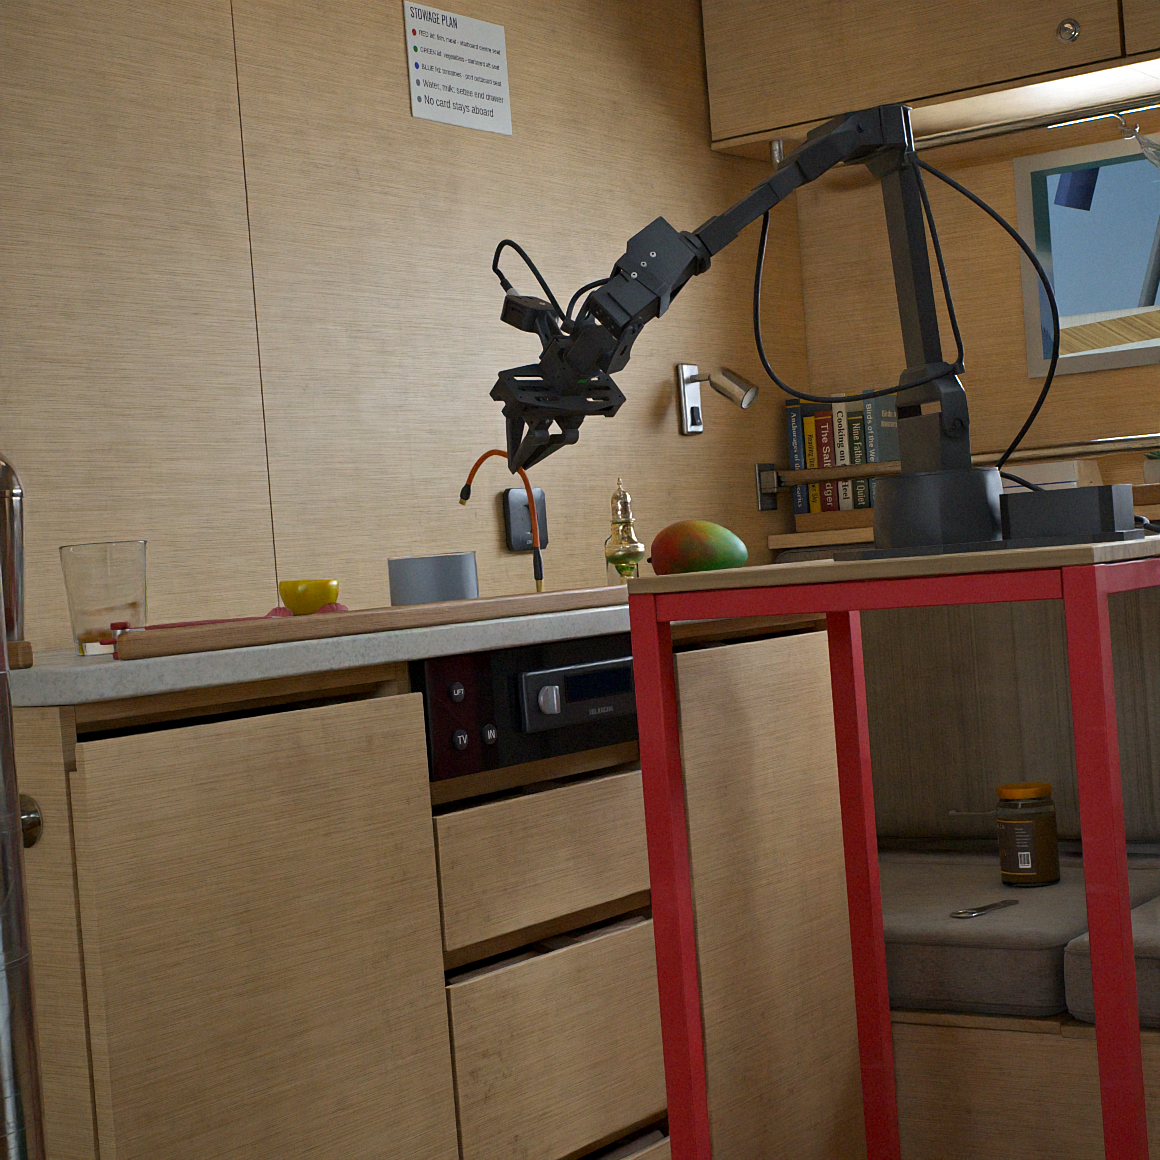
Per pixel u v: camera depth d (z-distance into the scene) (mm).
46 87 2218
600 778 2261
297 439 2501
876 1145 2454
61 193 2227
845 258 3478
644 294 2033
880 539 2147
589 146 3032
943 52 3063
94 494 2240
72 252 2234
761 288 3409
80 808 1643
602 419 3020
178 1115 1697
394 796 1933
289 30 2529
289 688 1858
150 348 2317
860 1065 2461
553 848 2127
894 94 3111
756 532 3352
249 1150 1759
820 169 2081
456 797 2076
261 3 2492
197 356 2375
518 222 2882
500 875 2054
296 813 1827
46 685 1635
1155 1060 2503
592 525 2985
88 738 2003
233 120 2443
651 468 3116
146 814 1687
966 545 2051
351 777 1887
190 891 1721
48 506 2189
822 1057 2542
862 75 3139
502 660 2076
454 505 2735
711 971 2351
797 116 3205
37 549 2174
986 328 3352
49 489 2191
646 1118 2311
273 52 2504
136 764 1681
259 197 2471
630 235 3106
